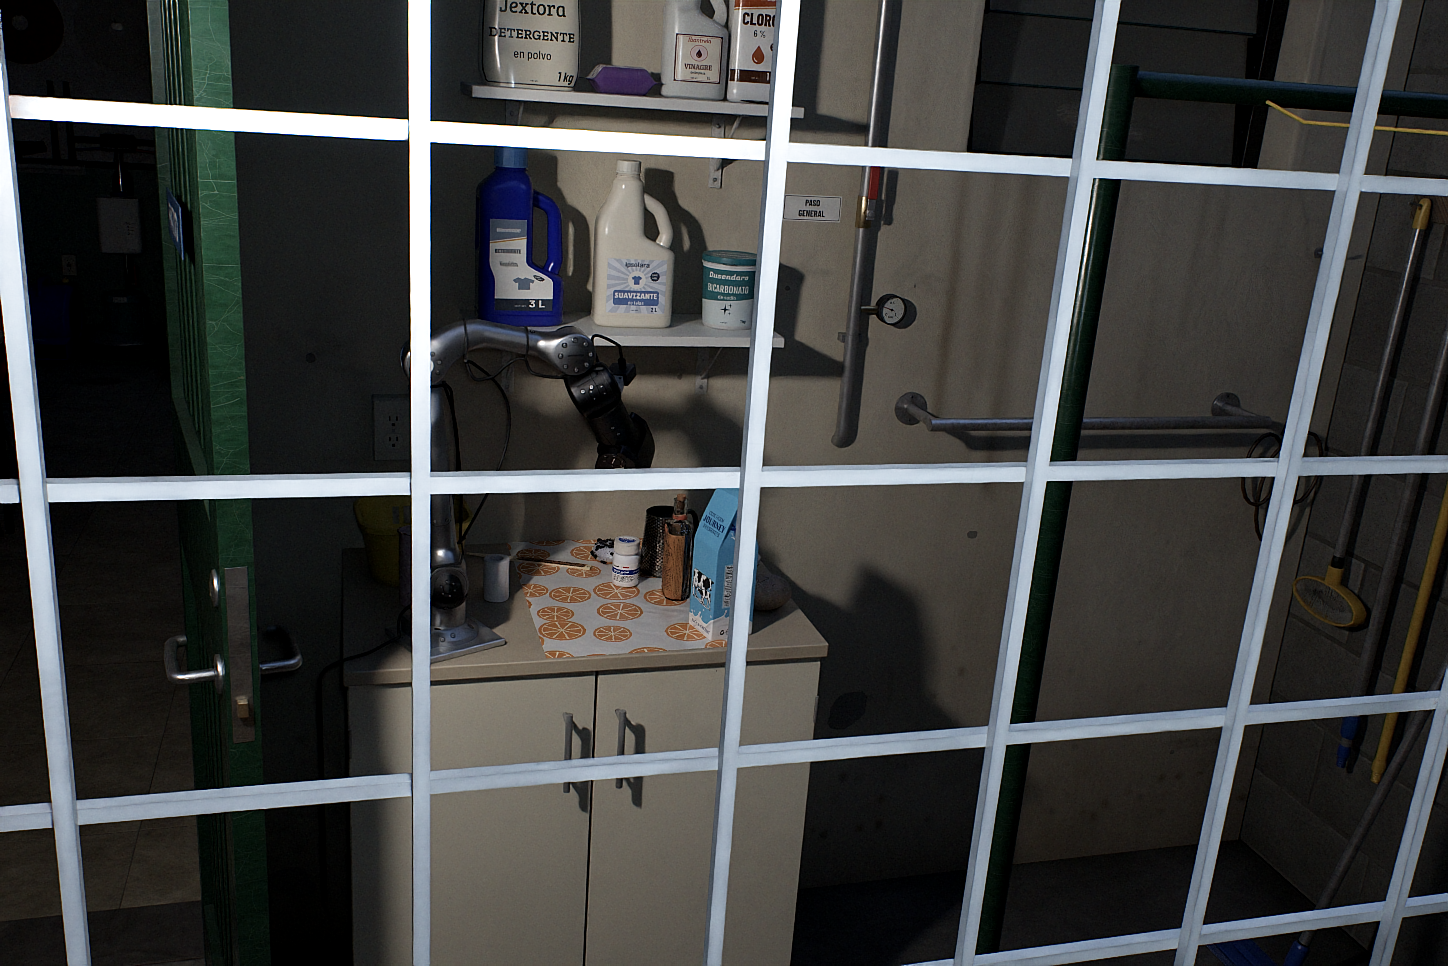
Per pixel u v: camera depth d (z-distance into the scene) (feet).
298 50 7.117
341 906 8.836
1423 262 8.997
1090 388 9.200
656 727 7.096
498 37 6.955
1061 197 8.668
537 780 0.685
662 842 7.342
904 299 8.584
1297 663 10.264
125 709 11.716
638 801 7.212
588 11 7.470
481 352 7.917
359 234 7.504
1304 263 9.364
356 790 0.658
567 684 6.863
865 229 8.230
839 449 8.802
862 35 7.954
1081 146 0.650
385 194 7.474
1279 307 9.425
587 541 8.446
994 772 0.758
